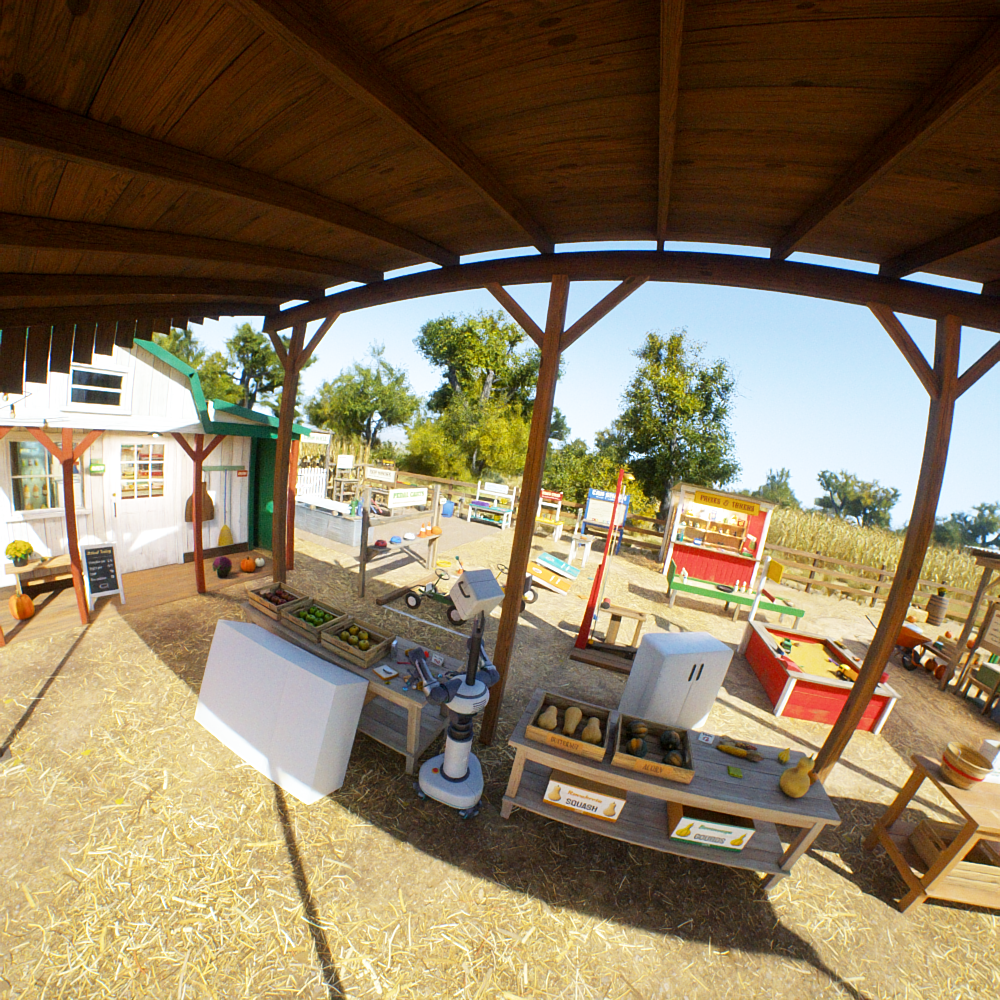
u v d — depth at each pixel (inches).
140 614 118.32
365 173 41.87
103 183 25.56
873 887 44.93
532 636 177.79
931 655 177.81
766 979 33.66
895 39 11.21
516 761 70.41
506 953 42.22
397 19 16.45
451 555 301.50
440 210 59.02
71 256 37.64
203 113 21.63
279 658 73.96
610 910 50.86
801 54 15.30
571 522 521.97
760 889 51.20
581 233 71.52
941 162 20.02
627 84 23.77
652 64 20.54
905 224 33.73
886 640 56.09
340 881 50.84
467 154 37.83
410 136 29.42
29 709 56.22
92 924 27.29
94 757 54.51
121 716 69.23
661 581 312.93
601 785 68.77
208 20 12.82
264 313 115.64
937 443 47.77
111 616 109.19
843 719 61.87
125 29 11.17
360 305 99.92
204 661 105.38
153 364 120.93
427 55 20.71
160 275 60.13
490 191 46.05
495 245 82.05
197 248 49.43
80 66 12.13
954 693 123.19
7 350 47.17
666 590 286.65
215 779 64.26
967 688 118.03
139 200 31.74
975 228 26.14
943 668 139.53
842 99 18.12
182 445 131.08
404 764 86.63
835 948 35.59
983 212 23.80
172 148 24.46
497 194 48.21
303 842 56.93
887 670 156.20
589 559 359.46
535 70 23.03
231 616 139.69
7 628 77.09
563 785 69.25
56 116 14.46
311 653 91.56
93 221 31.70
